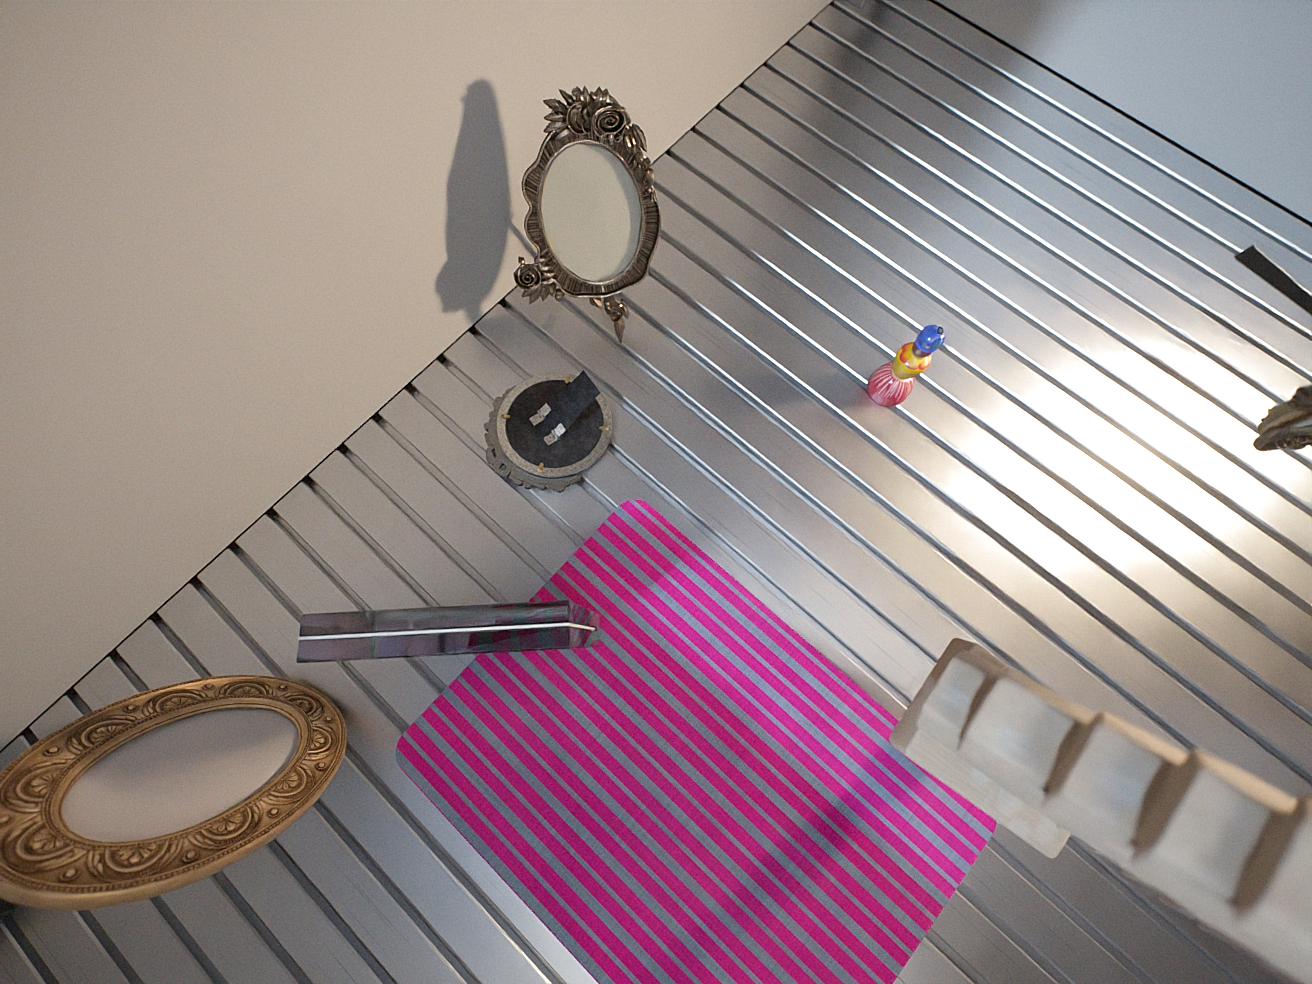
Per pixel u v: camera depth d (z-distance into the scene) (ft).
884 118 2.113
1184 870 0.529
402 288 1.551
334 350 1.514
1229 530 1.707
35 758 1.087
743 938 1.429
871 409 1.811
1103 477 1.751
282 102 1.038
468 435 1.794
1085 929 1.475
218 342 1.251
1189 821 0.535
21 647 1.385
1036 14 2.080
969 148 2.077
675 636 1.620
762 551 1.693
